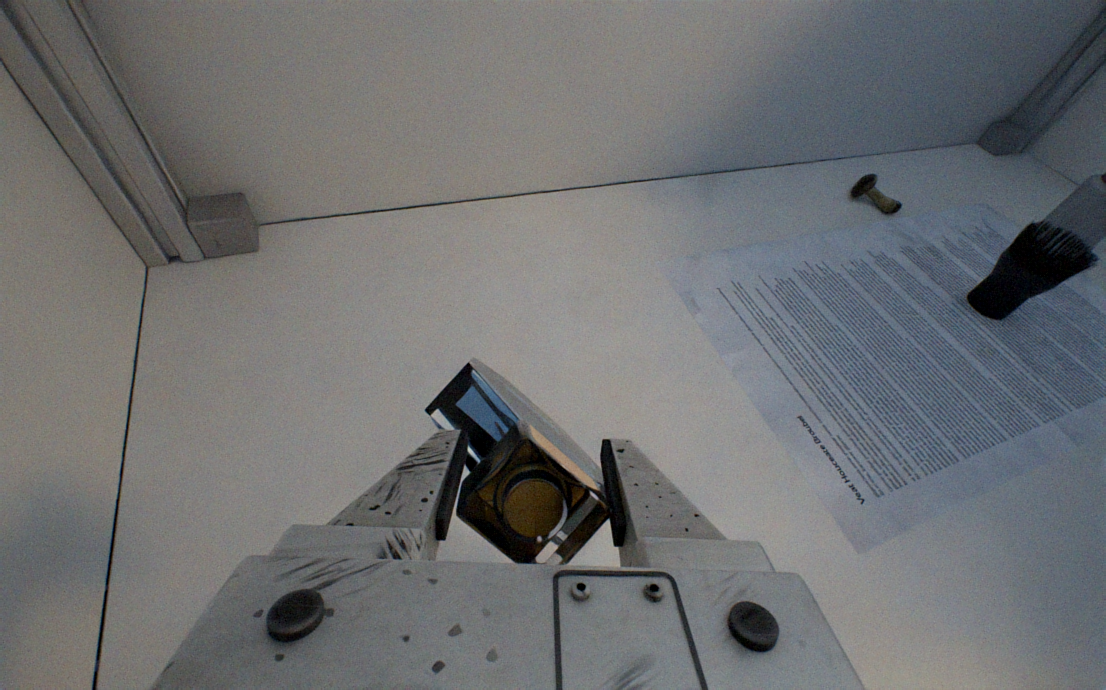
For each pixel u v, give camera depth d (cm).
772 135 59.6
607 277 46.3
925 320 49.0
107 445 28.9
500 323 41.0
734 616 6.2
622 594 6.6
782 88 54.6
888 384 42.9
